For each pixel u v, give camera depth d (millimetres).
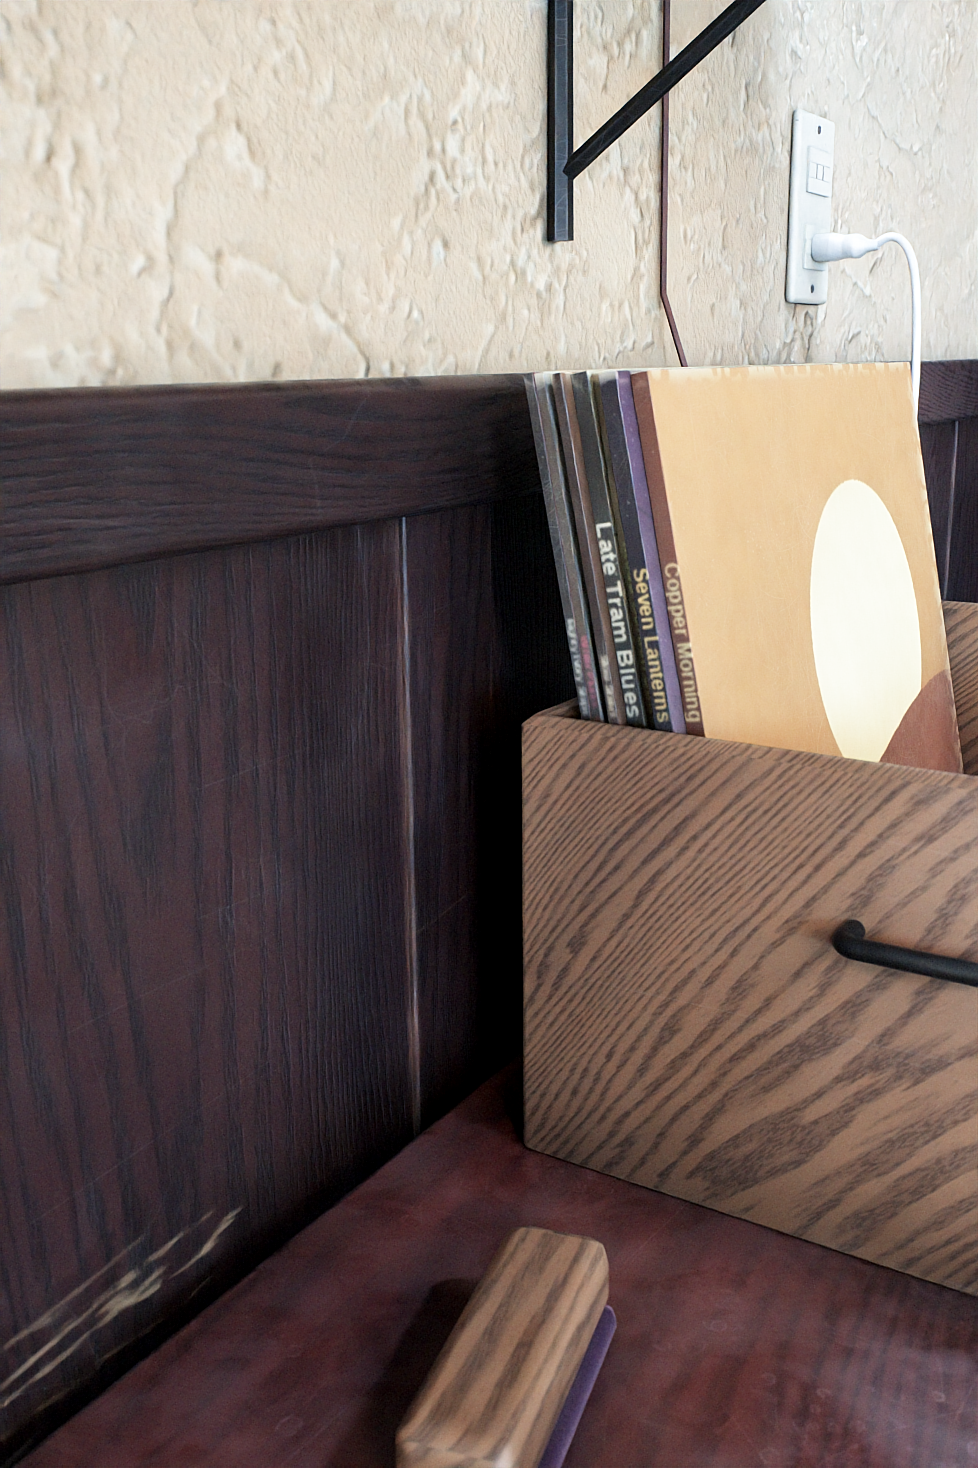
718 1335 498
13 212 421
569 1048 592
